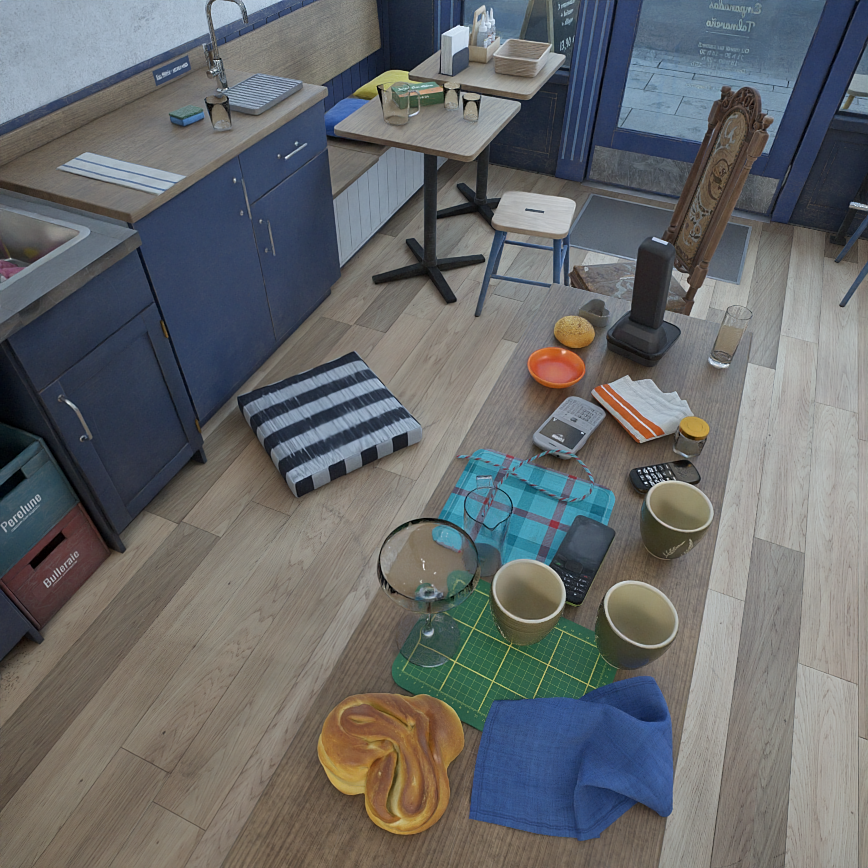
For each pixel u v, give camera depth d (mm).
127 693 1827
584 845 672
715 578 2105
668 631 768
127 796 1650
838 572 2126
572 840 675
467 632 828
